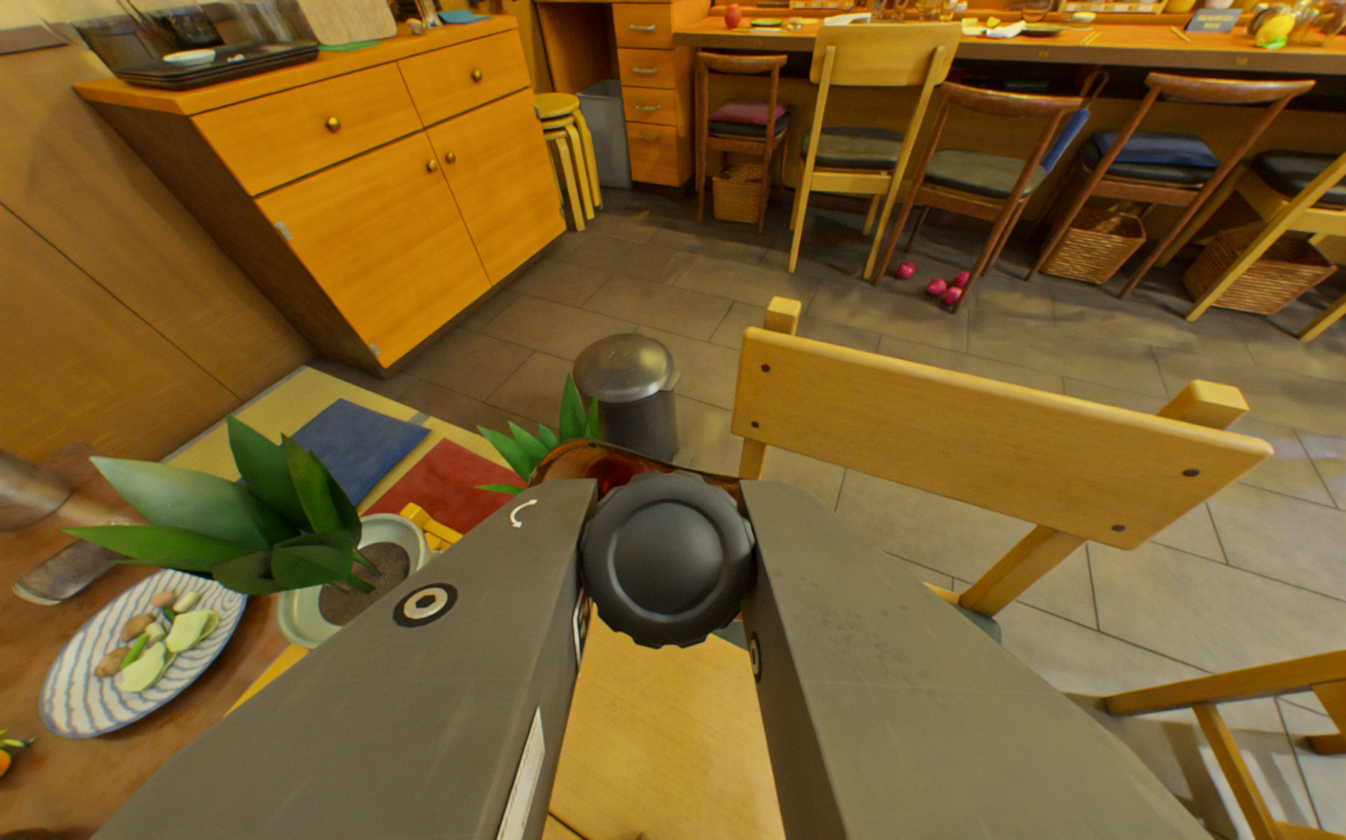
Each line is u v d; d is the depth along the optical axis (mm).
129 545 320
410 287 1468
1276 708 848
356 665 53
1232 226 1716
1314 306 1647
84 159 1064
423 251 1472
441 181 1454
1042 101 1203
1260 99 1241
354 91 1158
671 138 2211
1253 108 1491
